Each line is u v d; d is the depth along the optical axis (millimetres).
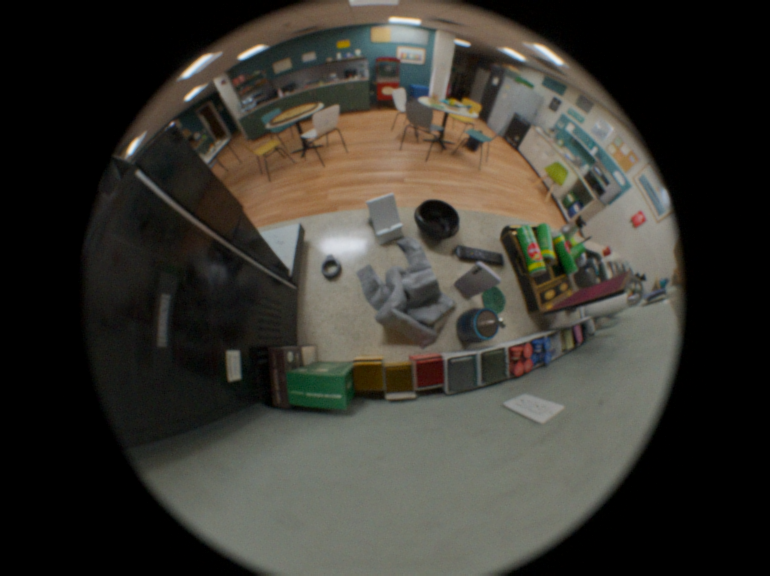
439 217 565
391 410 320
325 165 1840
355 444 192
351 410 325
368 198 1653
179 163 61
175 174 64
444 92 1940
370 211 469
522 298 505
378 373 360
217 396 144
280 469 108
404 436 211
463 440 170
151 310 65
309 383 282
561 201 1683
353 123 2232
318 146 1968
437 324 490
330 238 561
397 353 472
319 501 74
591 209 1075
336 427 244
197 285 143
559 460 50
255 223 1630
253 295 277
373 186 1701
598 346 255
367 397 412
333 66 1255
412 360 405
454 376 353
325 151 1946
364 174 1760
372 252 546
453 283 519
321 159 1717
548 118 1018
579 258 484
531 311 468
